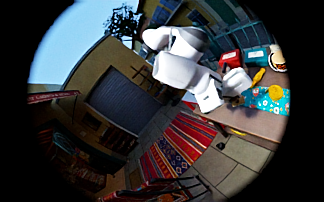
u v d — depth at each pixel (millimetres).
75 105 1762
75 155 1201
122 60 2151
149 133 2248
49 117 884
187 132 1331
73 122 1605
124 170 1618
